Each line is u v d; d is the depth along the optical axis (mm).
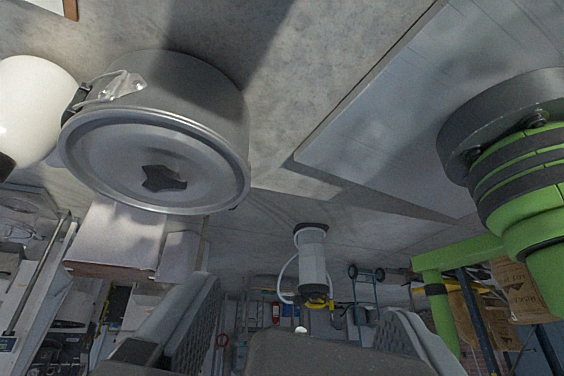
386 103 343
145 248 1602
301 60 316
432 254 429
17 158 273
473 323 3003
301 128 407
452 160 364
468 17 257
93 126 264
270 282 4676
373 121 368
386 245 3186
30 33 292
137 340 73
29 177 2063
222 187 335
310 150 419
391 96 334
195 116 262
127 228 1619
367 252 3390
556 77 291
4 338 1935
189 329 84
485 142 334
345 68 324
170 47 304
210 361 5302
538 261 278
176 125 248
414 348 92
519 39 274
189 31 289
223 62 318
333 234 2927
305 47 303
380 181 488
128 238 1594
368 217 2583
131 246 1578
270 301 6102
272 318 5933
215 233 2927
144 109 239
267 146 441
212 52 308
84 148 286
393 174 470
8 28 288
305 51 307
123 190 342
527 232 278
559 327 4630
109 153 281
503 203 296
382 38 294
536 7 250
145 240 1625
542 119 290
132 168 314
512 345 3086
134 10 272
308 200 2323
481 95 325
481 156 333
